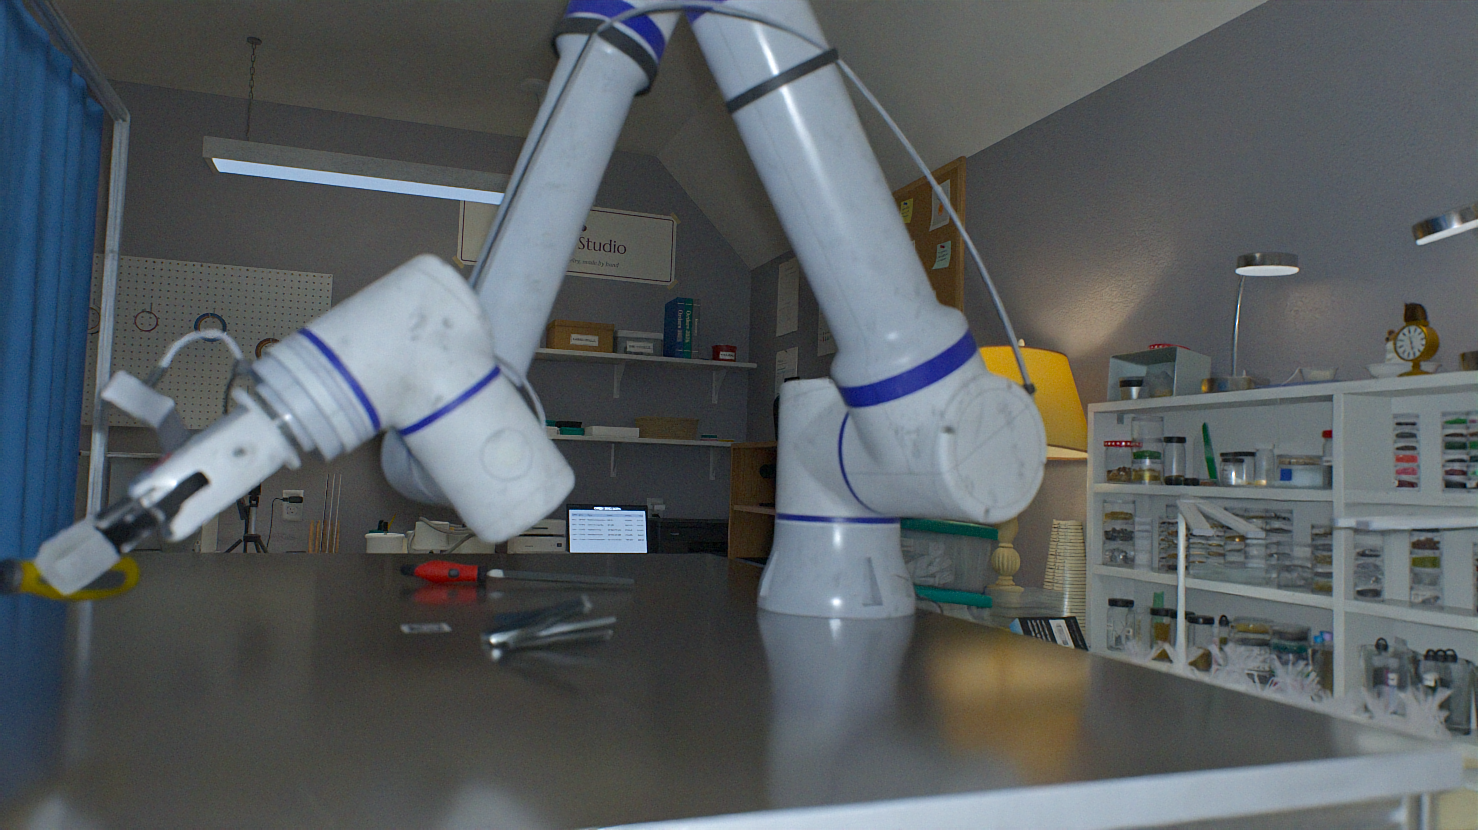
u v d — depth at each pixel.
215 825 0.450
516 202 0.945
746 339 4.431
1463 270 1.499
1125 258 2.190
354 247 3.898
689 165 4.154
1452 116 1.527
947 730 0.664
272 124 3.819
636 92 1.126
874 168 1.023
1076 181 2.361
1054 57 2.331
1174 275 2.051
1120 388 2.033
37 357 1.459
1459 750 0.659
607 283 4.231
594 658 0.880
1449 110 1.531
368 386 0.772
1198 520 1.567
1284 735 0.680
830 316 1.067
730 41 0.973
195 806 0.474
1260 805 0.596
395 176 3.287
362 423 0.780
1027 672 0.878
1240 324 1.886
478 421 0.814
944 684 0.815
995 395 1.061
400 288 0.799
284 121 3.834
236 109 3.780
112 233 1.716
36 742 0.570
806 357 3.821
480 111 3.851
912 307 1.038
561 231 1.004
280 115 3.830
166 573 1.423
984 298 2.700
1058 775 0.569
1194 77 2.026
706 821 0.477
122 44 3.330
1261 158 1.860
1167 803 0.572
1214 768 0.593
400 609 1.141
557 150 1.008
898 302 1.032
